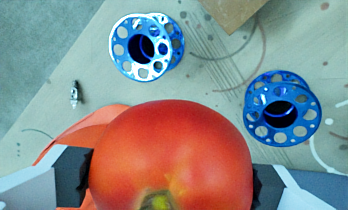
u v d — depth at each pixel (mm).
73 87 433
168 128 81
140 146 78
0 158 580
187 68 373
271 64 338
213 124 84
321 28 307
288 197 88
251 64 345
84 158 90
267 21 320
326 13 300
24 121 514
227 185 76
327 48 313
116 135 83
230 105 377
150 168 76
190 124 82
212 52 354
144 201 81
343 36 304
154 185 77
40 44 1317
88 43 404
